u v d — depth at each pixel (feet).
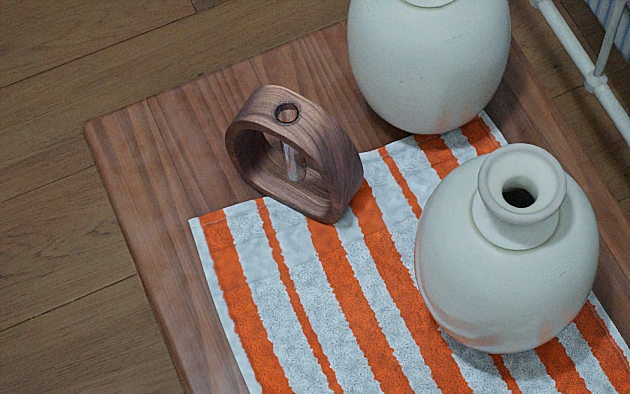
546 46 5.732
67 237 5.331
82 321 5.135
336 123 3.219
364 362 3.352
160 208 3.627
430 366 3.339
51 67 5.780
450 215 2.908
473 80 3.306
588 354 3.339
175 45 5.817
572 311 2.981
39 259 5.284
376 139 3.717
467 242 2.862
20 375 5.027
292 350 3.377
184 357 3.393
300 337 3.395
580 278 2.890
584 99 5.582
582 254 2.875
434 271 2.947
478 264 2.844
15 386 5.005
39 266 5.267
